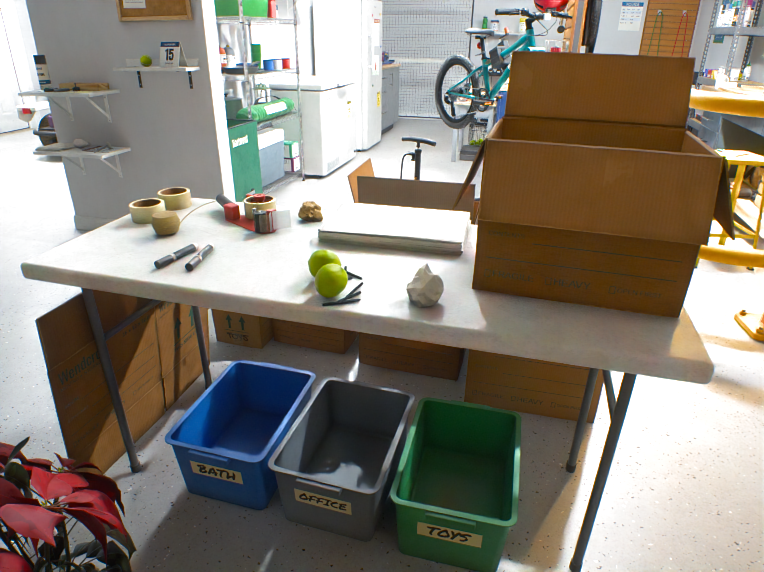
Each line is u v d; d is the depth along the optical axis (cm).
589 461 165.2
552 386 179.3
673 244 94.8
